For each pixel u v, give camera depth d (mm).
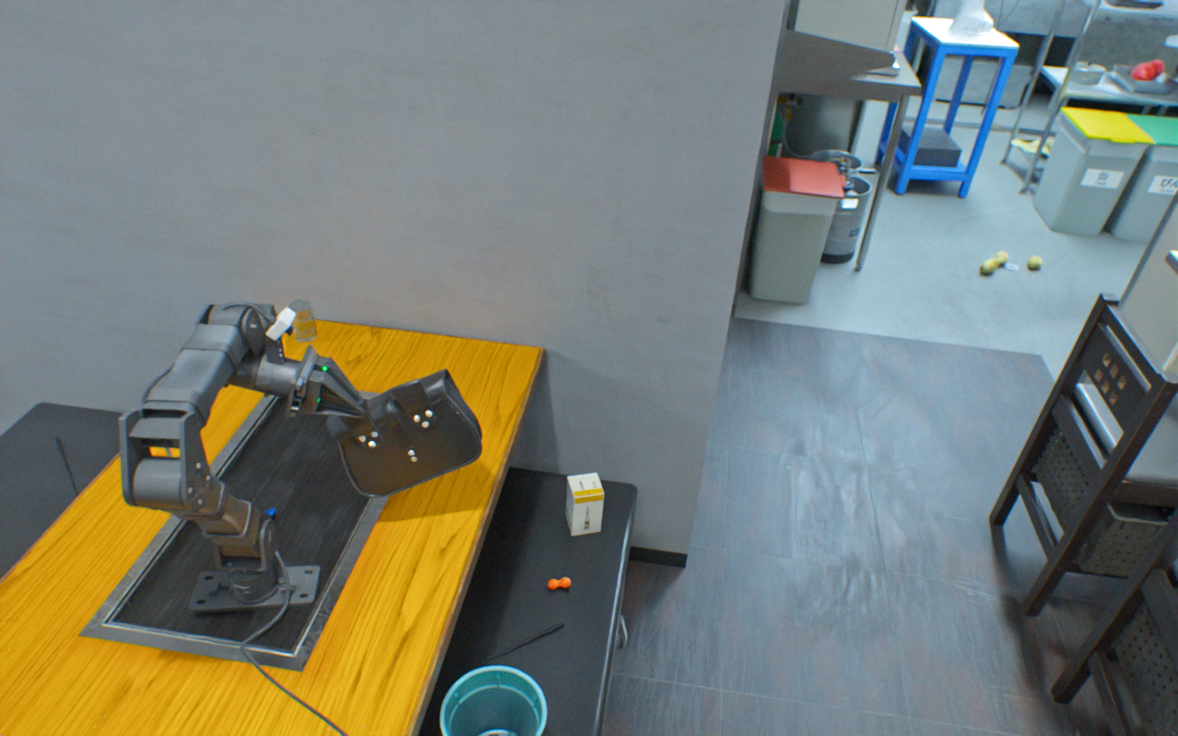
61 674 1141
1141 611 1766
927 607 2182
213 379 1036
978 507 2498
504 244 1710
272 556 1248
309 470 1511
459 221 1691
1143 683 1710
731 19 1382
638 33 1417
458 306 1822
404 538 1375
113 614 1222
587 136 1543
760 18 1375
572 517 1722
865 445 2704
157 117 1642
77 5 1525
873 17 2682
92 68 1598
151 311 1956
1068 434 2061
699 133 1509
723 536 2347
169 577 1300
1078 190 3973
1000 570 2300
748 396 2882
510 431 1609
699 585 2201
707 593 2180
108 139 1689
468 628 1555
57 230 1849
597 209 1632
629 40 1426
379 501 1436
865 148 4921
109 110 1648
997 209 4308
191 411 982
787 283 3351
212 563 1327
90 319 1999
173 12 1508
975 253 3879
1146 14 3886
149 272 1885
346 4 1456
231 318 1113
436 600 1278
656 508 2120
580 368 1879
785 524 2398
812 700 1942
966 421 2837
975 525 2436
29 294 1978
